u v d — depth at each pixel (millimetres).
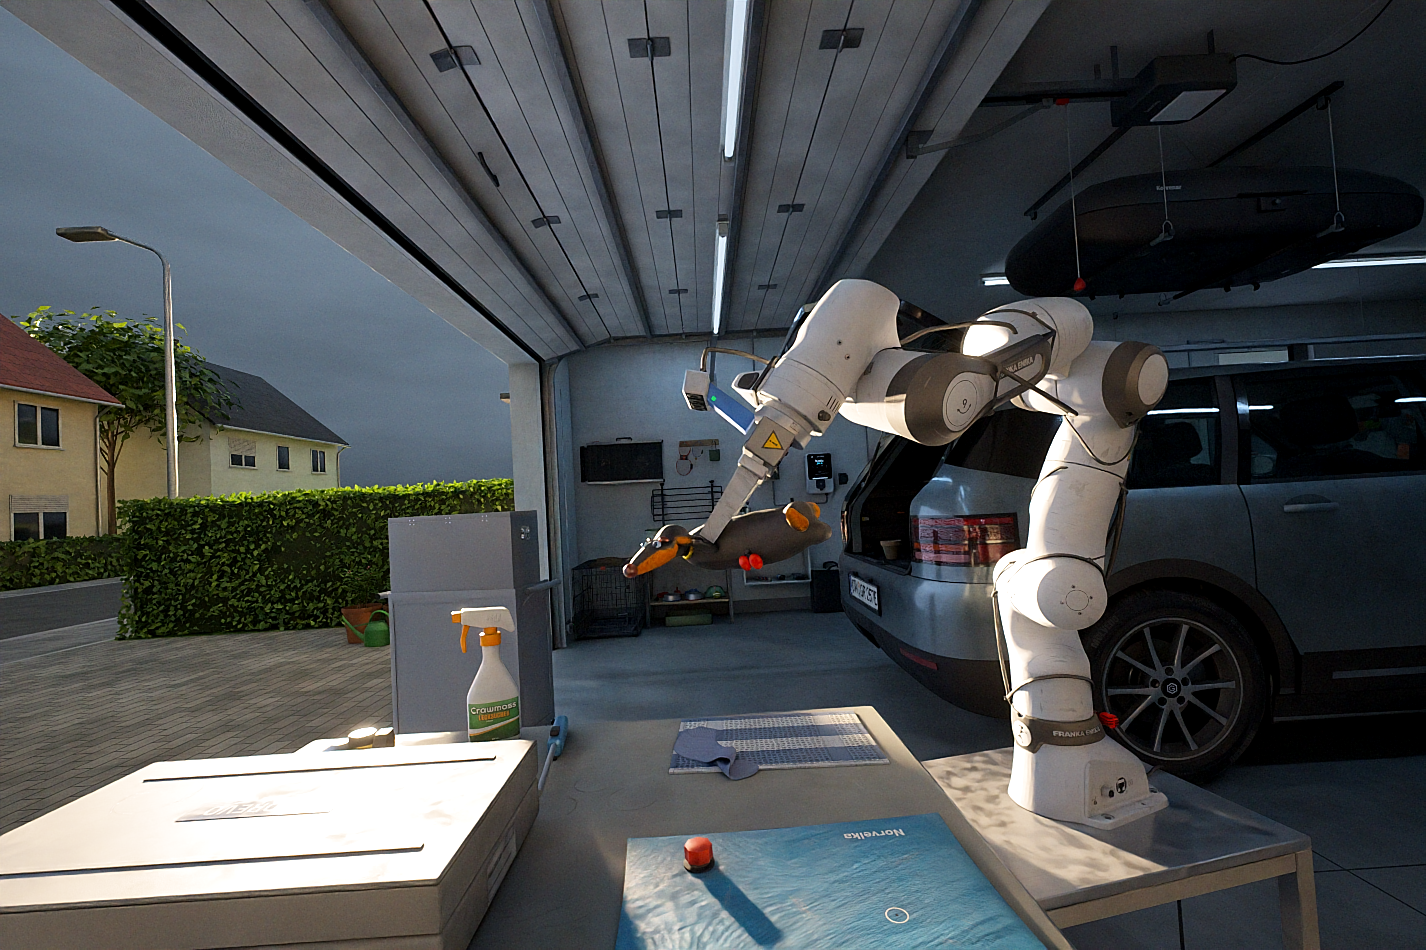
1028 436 2201
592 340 4624
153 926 464
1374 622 2098
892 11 1673
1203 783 2106
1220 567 2089
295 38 1525
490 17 1617
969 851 629
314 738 3042
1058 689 901
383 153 2007
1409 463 3165
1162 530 2095
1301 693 2107
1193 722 2183
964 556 2143
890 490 3613
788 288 3841
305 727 3215
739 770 838
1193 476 3275
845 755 871
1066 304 813
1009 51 1853
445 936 475
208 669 4682
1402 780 2051
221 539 6273
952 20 1707
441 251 2695
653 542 631
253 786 655
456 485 6372
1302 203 2650
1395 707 2130
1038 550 901
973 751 2464
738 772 833
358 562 6346
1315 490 2123
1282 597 2090
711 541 639
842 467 5847
